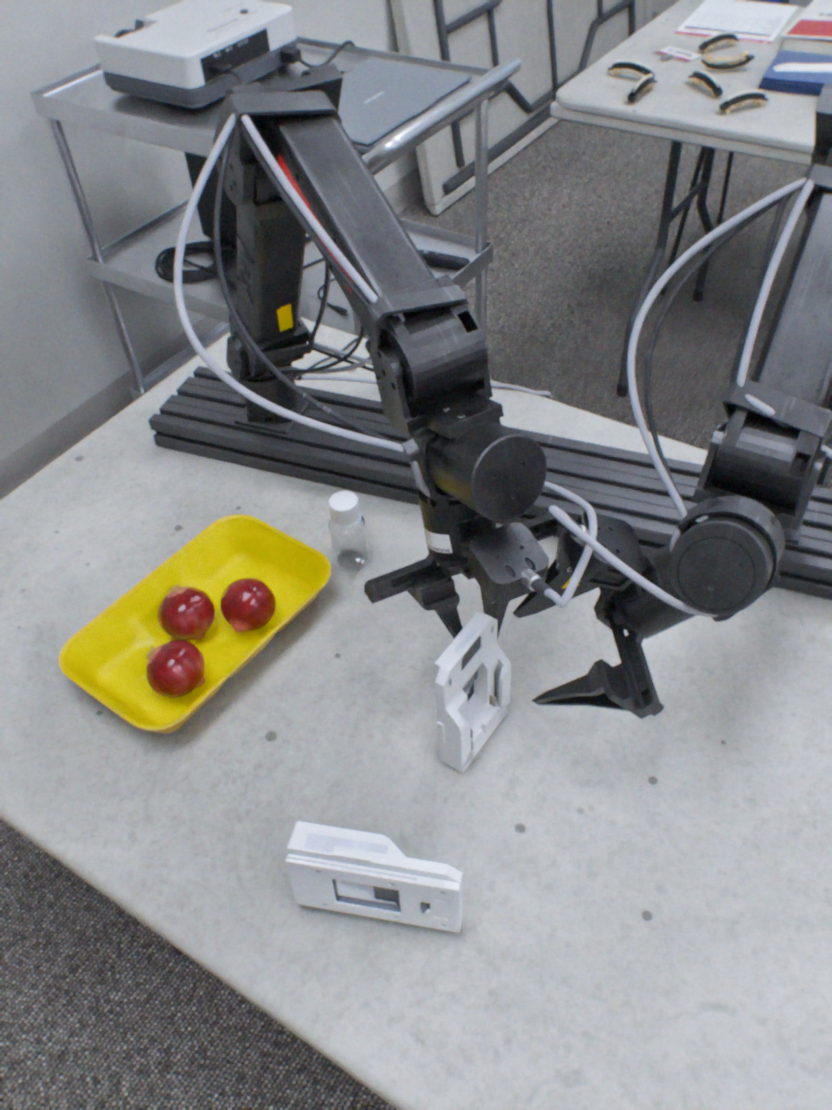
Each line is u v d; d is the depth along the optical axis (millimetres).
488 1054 637
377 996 667
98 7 1928
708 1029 642
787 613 897
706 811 756
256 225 793
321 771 799
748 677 846
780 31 2052
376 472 1013
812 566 884
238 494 1056
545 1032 645
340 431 635
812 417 608
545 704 720
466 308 637
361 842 665
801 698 828
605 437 1096
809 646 868
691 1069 625
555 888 717
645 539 937
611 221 3023
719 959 674
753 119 1723
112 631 886
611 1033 643
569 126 3578
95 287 2187
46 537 1021
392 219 657
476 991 667
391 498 1034
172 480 1078
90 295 2183
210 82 1592
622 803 765
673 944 683
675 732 809
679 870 722
